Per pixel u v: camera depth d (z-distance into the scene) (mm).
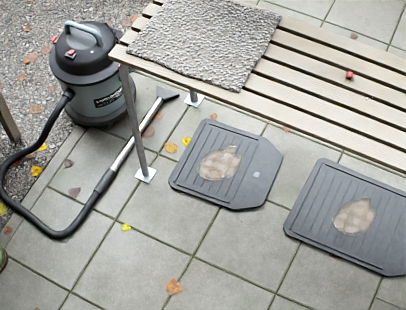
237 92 1888
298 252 2413
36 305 2307
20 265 2403
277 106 1858
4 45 3061
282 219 2493
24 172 2639
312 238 2421
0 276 2373
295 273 2365
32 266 2397
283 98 1874
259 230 2470
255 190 2551
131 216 2516
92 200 2521
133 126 2298
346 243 2409
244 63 1937
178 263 2399
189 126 2752
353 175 2573
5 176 2630
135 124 2289
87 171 2637
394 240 2408
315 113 1843
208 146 2674
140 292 2335
